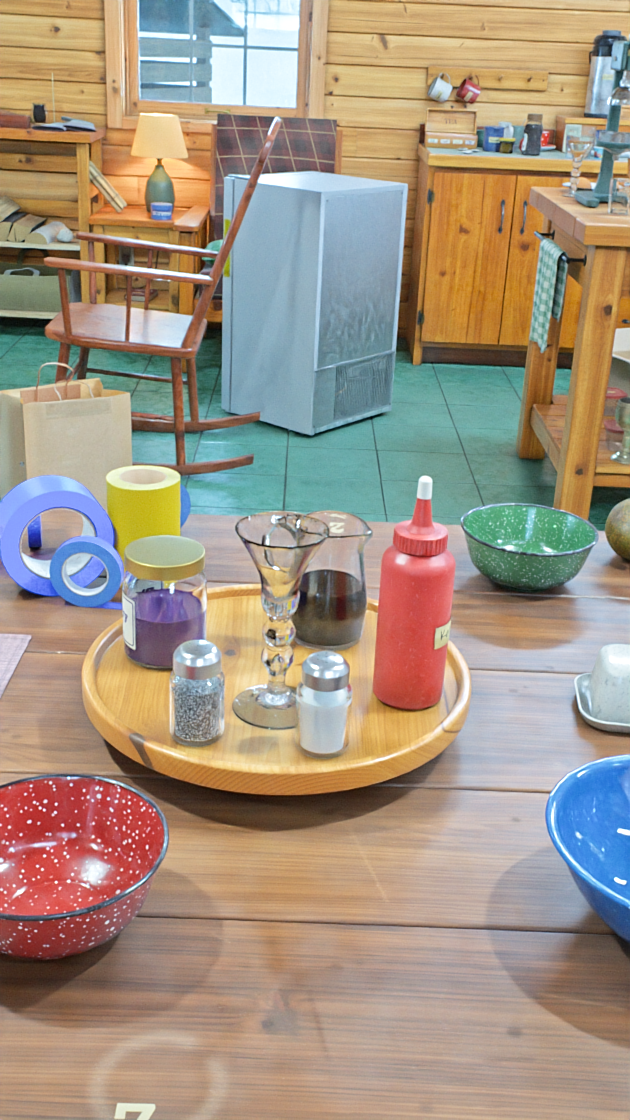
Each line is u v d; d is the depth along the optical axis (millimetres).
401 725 971
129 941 787
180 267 4885
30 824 843
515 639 1216
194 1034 717
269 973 766
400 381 5098
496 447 4307
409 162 5555
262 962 775
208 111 5533
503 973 776
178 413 3788
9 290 5422
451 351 5412
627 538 1371
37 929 718
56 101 5453
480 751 1018
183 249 4031
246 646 1085
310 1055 706
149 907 819
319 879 854
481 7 5303
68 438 3336
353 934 803
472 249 5155
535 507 1394
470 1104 680
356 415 4462
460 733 1044
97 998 740
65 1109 665
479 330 5293
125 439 3440
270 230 4148
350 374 4363
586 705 1090
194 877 849
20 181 5590
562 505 3515
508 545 1397
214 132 5390
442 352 5414
